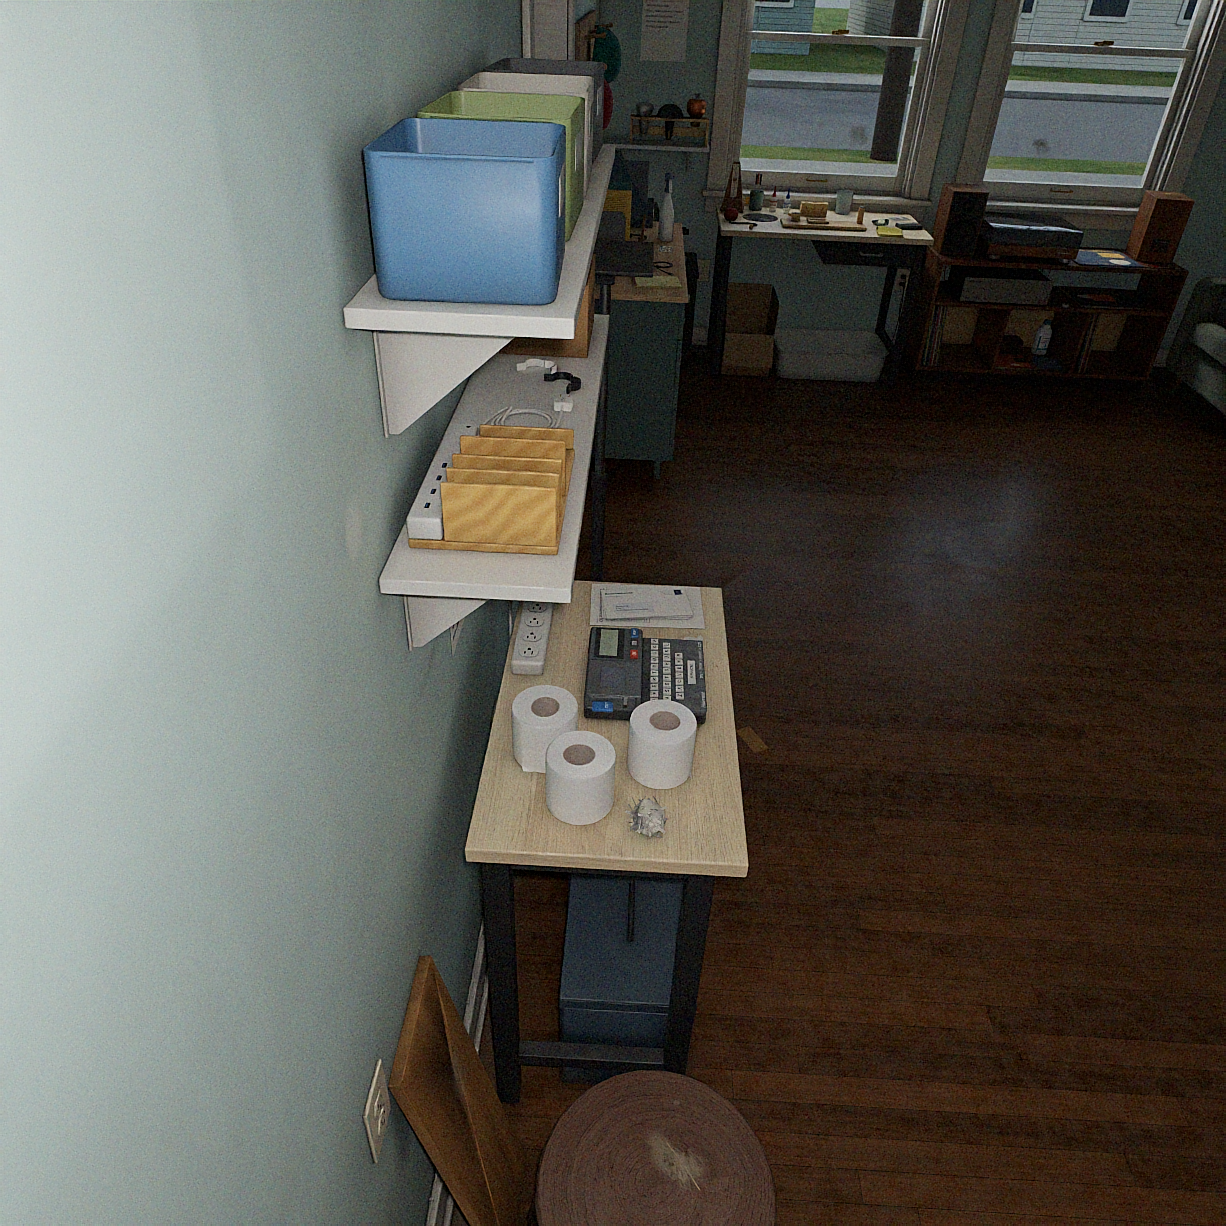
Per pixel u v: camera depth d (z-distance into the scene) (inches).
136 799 20.59
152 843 21.41
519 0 71.53
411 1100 47.31
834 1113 68.95
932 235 184.85
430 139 37.37
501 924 56.11
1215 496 153.49
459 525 40.61
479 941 75.36
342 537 34.40
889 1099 69.94
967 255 180.22
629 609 69.91
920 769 98.86
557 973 77.65
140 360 19.80
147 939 21.41
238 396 24.77
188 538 22.38
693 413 174.32
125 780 20.09
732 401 179.70
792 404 179.48
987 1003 76.71
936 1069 71.97
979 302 182.28
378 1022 43.81
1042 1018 75.78
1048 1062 72.73
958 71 174.29
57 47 16.50
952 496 150.36
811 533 139.06
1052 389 190.55
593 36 129.71
